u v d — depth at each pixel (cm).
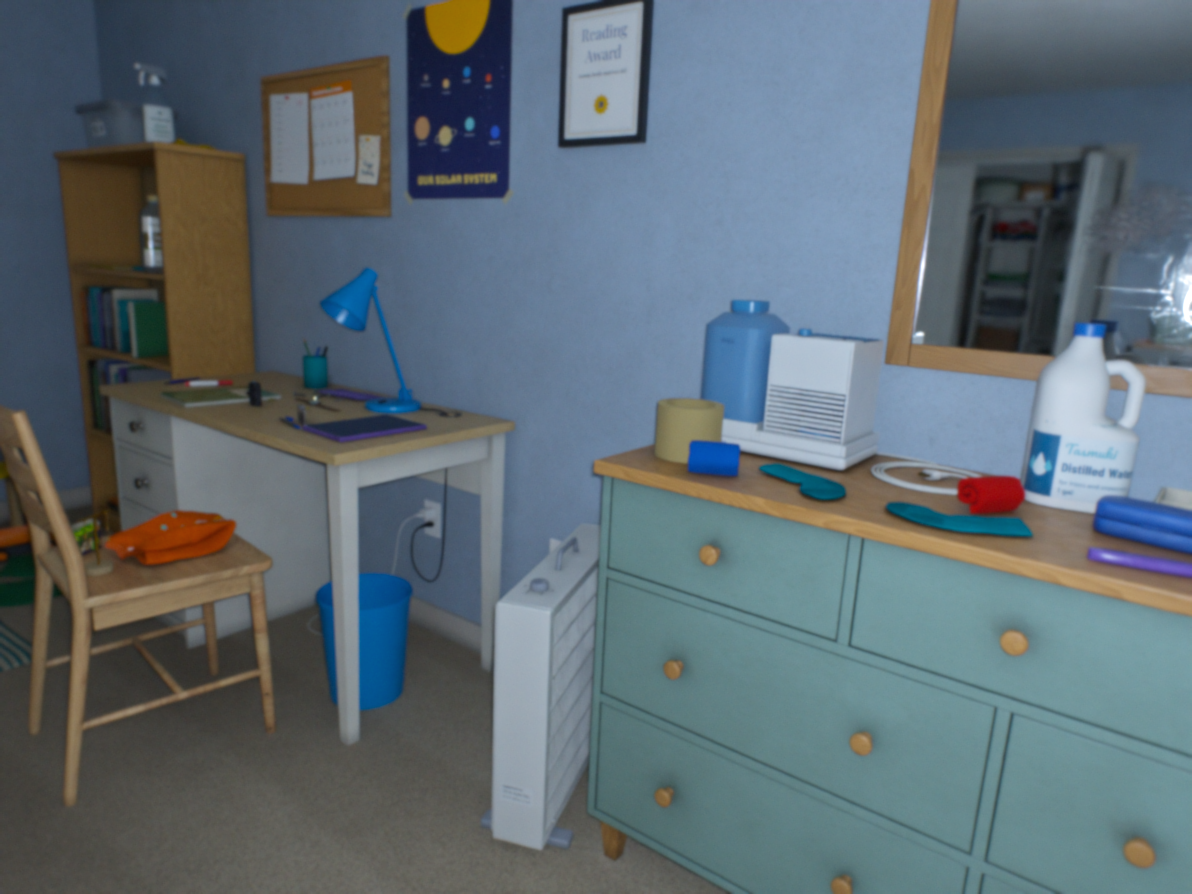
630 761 152.3
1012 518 115.6
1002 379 146.2
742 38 166.1
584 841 167.5
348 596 187.6
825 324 164.7
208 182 271.8
